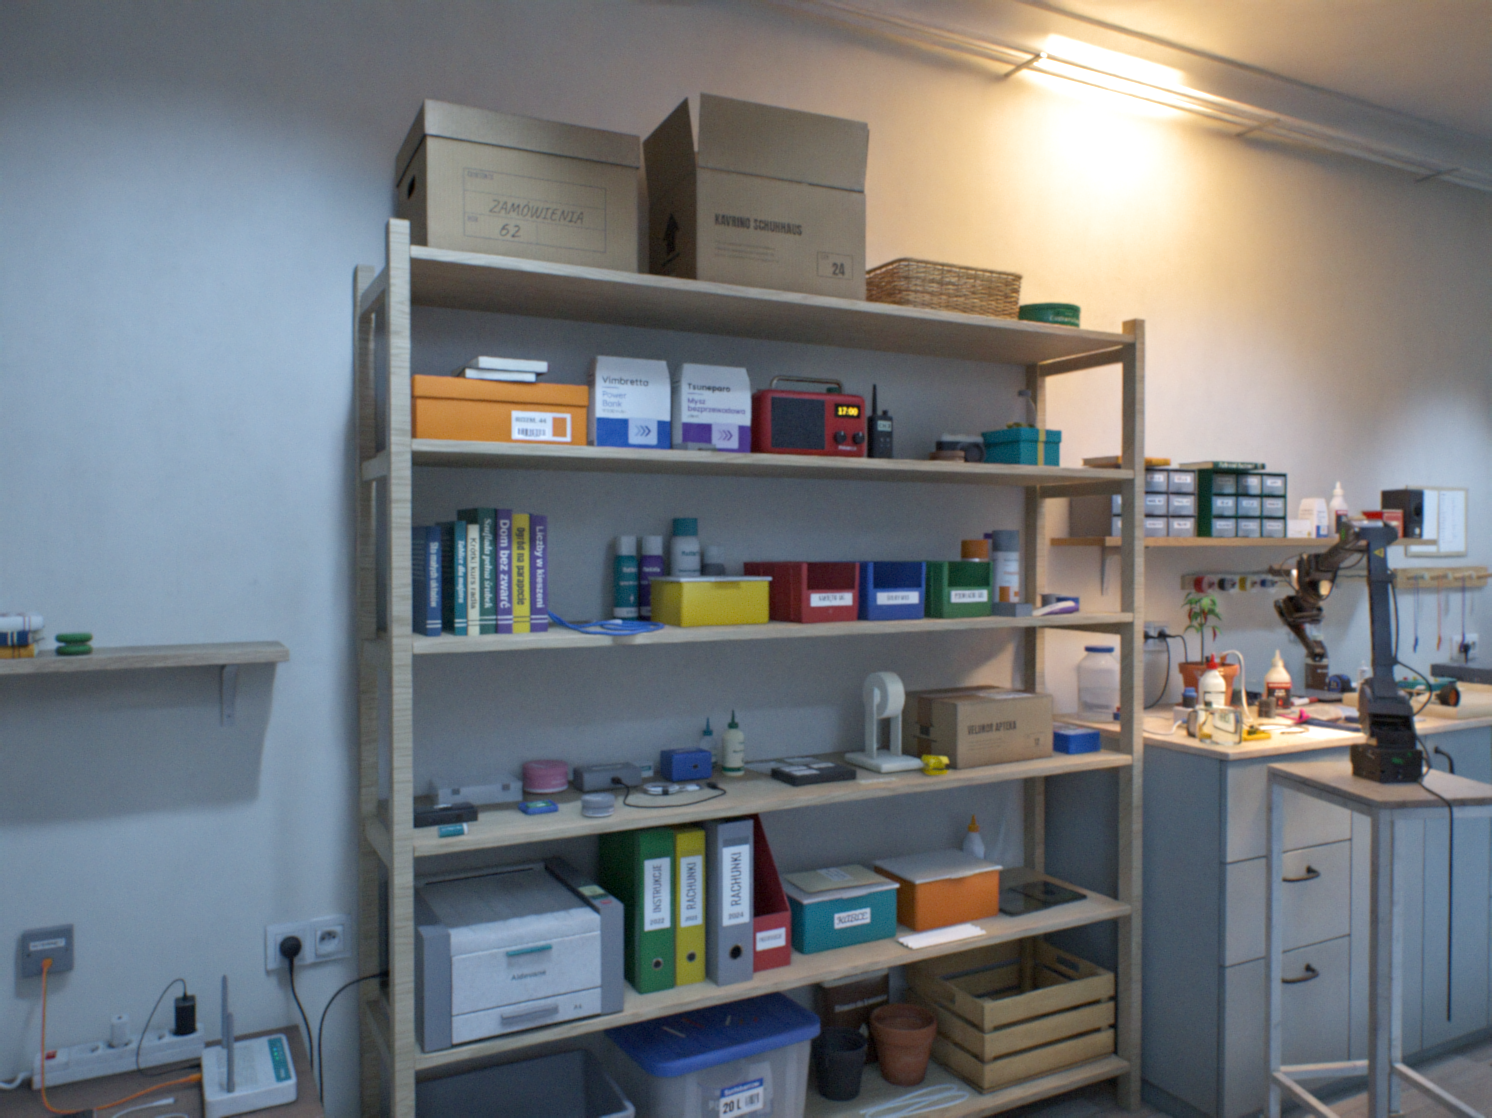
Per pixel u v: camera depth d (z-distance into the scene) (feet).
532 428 6.648
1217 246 10.803
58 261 6.292
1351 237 11.777
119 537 6.458
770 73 8.436
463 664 7.396
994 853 9.585
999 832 9.608
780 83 8.479
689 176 7.074
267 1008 6.878
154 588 6.547
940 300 8.041
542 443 6.678
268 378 6.819
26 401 6.232
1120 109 10.161
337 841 7.056
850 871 8.145
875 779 7.749
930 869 8.332
